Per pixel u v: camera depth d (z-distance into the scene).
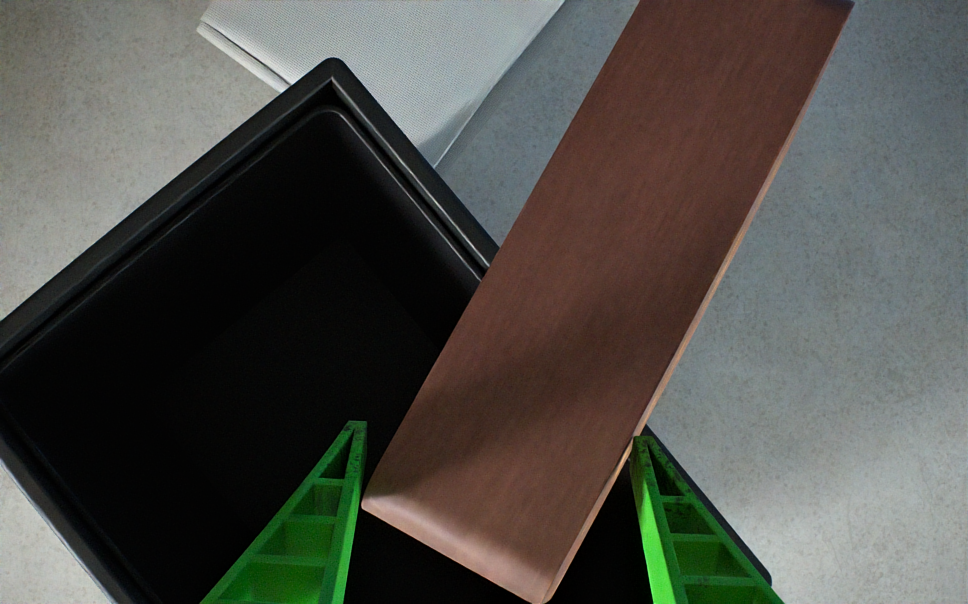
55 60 0.783
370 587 0.750
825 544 0.803
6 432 0.449
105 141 0.782
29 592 0.753
